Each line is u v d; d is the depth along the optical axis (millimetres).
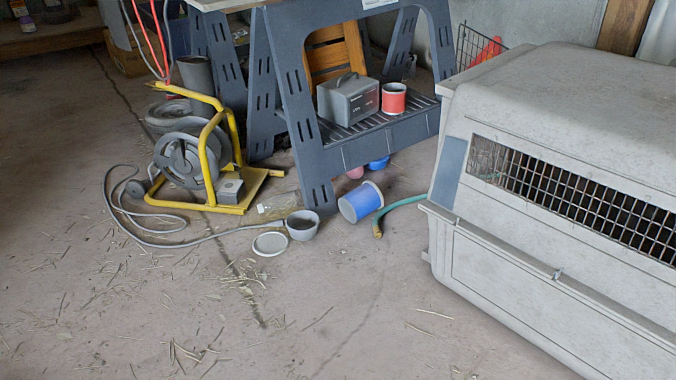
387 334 1376
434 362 1300
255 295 1505
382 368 1290
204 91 2088
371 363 1303
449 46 1952
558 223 1095
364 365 1299
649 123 1001
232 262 1625
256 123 1954
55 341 1401
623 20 1846
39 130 2416
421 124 1953
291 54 1606
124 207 1892
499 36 2344
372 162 2003
